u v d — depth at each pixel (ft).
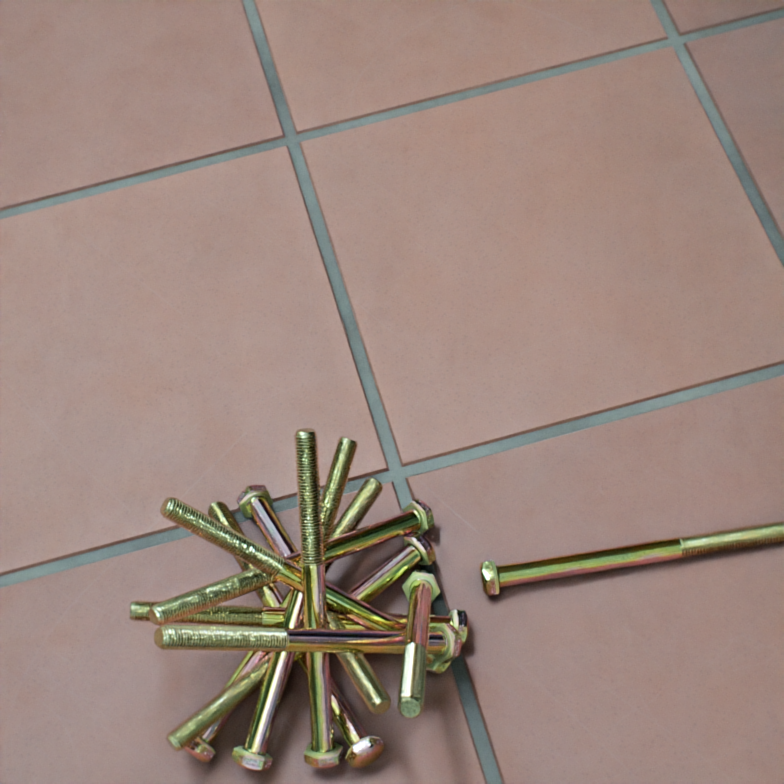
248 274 2.577
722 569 2.248
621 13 2.797
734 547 2.245
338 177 2.663
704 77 2.706
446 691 2.191
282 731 2.181
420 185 2.640
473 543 2.301
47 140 2.757
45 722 2.216
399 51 2.794
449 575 2.278
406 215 2.611
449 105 2.722
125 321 2.550
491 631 2.229
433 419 2.411
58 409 2.475
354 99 2.747
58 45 2.870
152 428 2.444
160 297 2.568
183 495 2.380
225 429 2.432
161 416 2.453
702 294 2.484
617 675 2.182
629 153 2.637
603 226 2.566
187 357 2.505
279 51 2.818
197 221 2.640
